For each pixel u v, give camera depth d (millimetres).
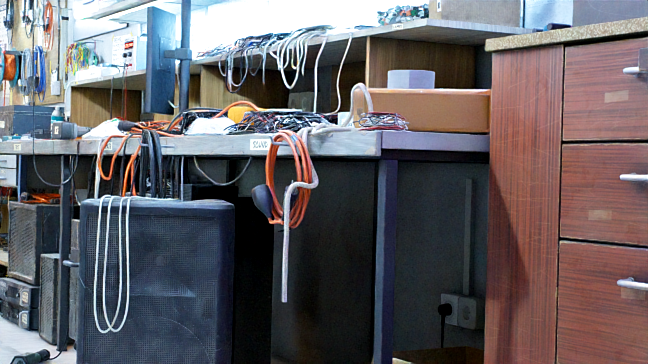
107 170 5704
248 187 4593
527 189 2292
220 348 2712
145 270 2810
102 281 2742
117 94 5596
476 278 3262
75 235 4011
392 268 2339
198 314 2711
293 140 2606
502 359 2354
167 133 3415
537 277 2261
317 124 2573
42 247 4832
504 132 2359
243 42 3775
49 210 4842
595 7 2153
